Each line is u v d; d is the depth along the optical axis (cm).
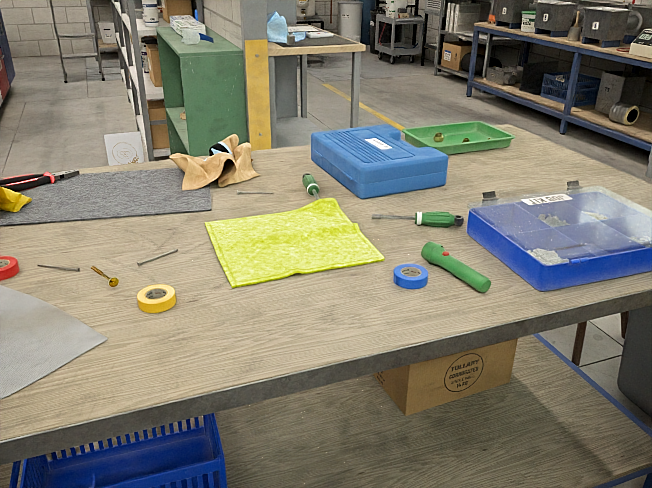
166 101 366.5
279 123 375.5
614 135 421.0
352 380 171.0
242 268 108.9
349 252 115.0
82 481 137.1
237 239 118.8
